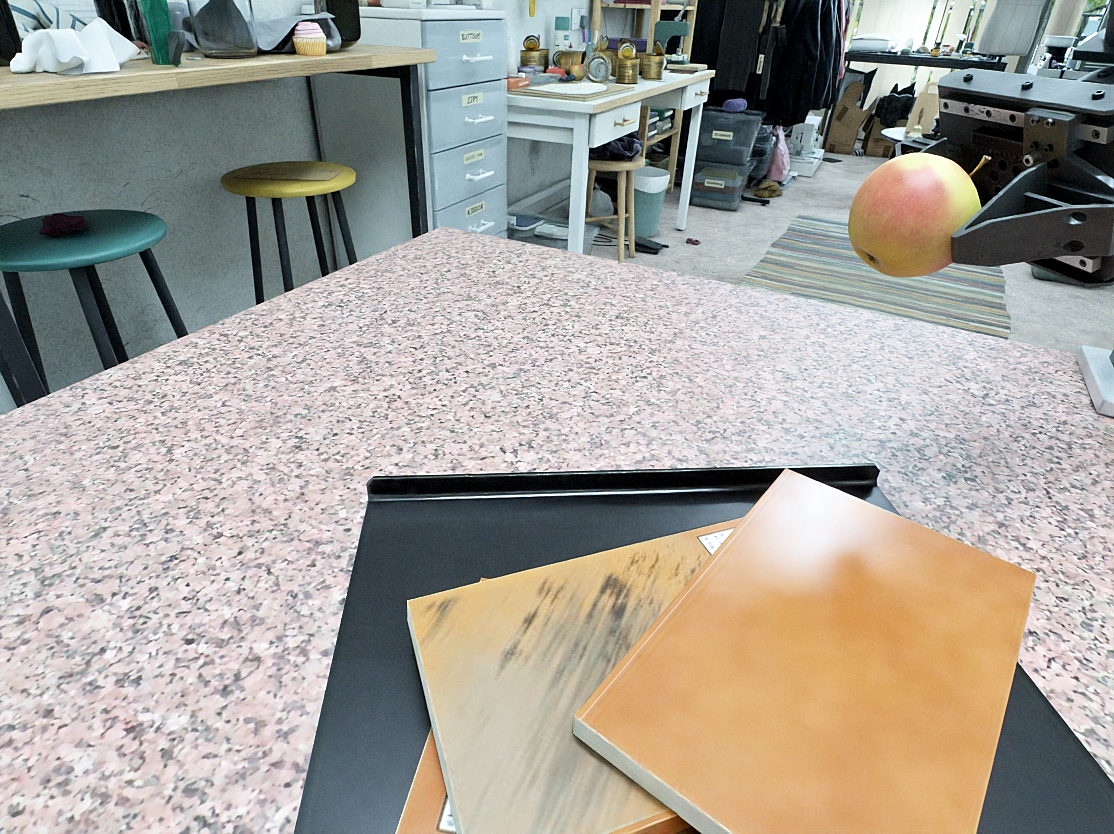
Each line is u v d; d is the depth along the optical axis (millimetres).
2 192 1197
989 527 429
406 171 1751
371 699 308
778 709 262
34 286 1289
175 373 567
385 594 362
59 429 490
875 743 251
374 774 278
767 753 246
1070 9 4844
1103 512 445
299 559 386
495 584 333
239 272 1727
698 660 281
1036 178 298
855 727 256
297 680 318
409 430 504
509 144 2820
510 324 672
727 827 223
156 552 387
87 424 497
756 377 593
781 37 3388
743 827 224
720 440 506
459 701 276
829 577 324
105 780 274
